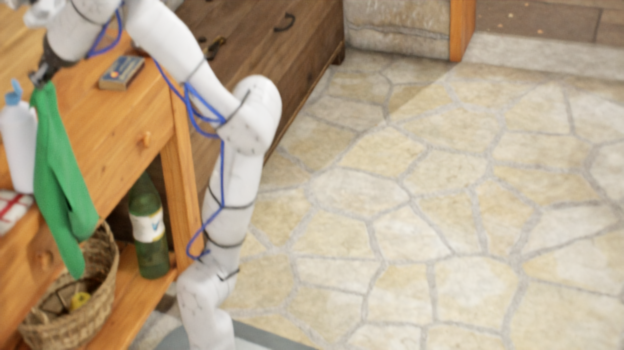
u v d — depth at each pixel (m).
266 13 3.260
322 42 3.706
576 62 3.841
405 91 3.753
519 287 2.841
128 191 2.885
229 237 1.834
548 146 3.398
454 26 3.836
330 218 3.156
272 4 3.311
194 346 2.009
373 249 3.020
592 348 2.631
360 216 3.155
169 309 2.865
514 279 2.869
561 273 2.875
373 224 3.118
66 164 1.905
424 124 3.560
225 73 2.956
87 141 2.107
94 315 2.488
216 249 1.939
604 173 3.251
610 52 3.886
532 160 3.338
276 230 3.125
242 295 2.891
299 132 3.573
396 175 3.321
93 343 2.513
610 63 3.818
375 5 3.931
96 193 2.176
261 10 3.280
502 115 3.574
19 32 2.113
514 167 3.313
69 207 1.968
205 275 1.936
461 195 3.208
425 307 2.800
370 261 2.976
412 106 3.664
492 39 4.035
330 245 3.048
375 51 4.021
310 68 3.615
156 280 2.693
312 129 3.583
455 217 3.118
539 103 3.621
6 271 1.901
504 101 3.649
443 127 3.536
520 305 2.781
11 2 1.661
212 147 2.898
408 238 3.051
